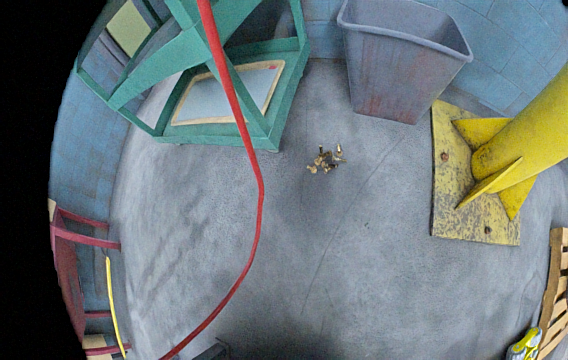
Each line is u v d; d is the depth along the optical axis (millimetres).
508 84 487
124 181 763
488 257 544
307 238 610
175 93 633
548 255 483
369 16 447
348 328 537
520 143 318
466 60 291
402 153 653
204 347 522
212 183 676
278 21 554
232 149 702
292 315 556
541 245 508
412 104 550
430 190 618
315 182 648
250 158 366
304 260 595
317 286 575
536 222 540
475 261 548
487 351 440
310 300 565
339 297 563
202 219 646
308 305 562
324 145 676
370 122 687
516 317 452
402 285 558
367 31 317
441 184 598
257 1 236
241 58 672
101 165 586
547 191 562
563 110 122
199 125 601
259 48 629
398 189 626
